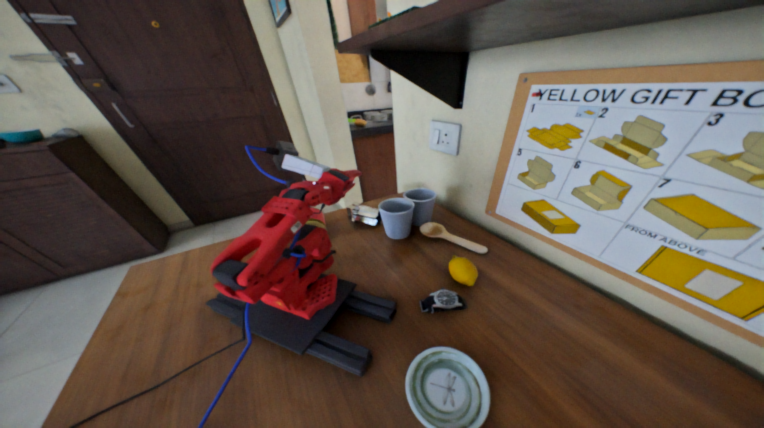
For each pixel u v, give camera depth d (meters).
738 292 0.273
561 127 0.360
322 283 0.380
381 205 0.535
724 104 0.232
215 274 0.244
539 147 0.399
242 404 0.278
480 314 0.373
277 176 2.046
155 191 1.671
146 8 1.235
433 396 0.272
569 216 0.403
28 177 1.115
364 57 1.874
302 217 0.302
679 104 0.255
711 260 0.281
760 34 0.209
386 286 0.431
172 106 1.481
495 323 0.358
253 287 0.254
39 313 1.210
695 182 0.268
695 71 0.239
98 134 1.388
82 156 1.287
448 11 0.201
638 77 0.273
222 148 1.735
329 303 0.358
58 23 1.131
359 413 0.266
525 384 0.286
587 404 0.266
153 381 0.303
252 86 1.632
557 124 0.363
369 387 0.289
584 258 0.410
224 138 1.708
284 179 2.090
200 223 1.936
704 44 0.235
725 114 0.233
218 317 0.385
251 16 1.441
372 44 0.323
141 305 0.413
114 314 0.398
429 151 0.679
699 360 0.302
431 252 0.512
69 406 0.282
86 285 1.375
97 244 1.391
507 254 0.497
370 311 0.356
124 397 0.289
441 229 0.571
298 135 1.947
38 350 1.033
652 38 0.260
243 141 1.778
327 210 2.093
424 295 0.410
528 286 0.419
